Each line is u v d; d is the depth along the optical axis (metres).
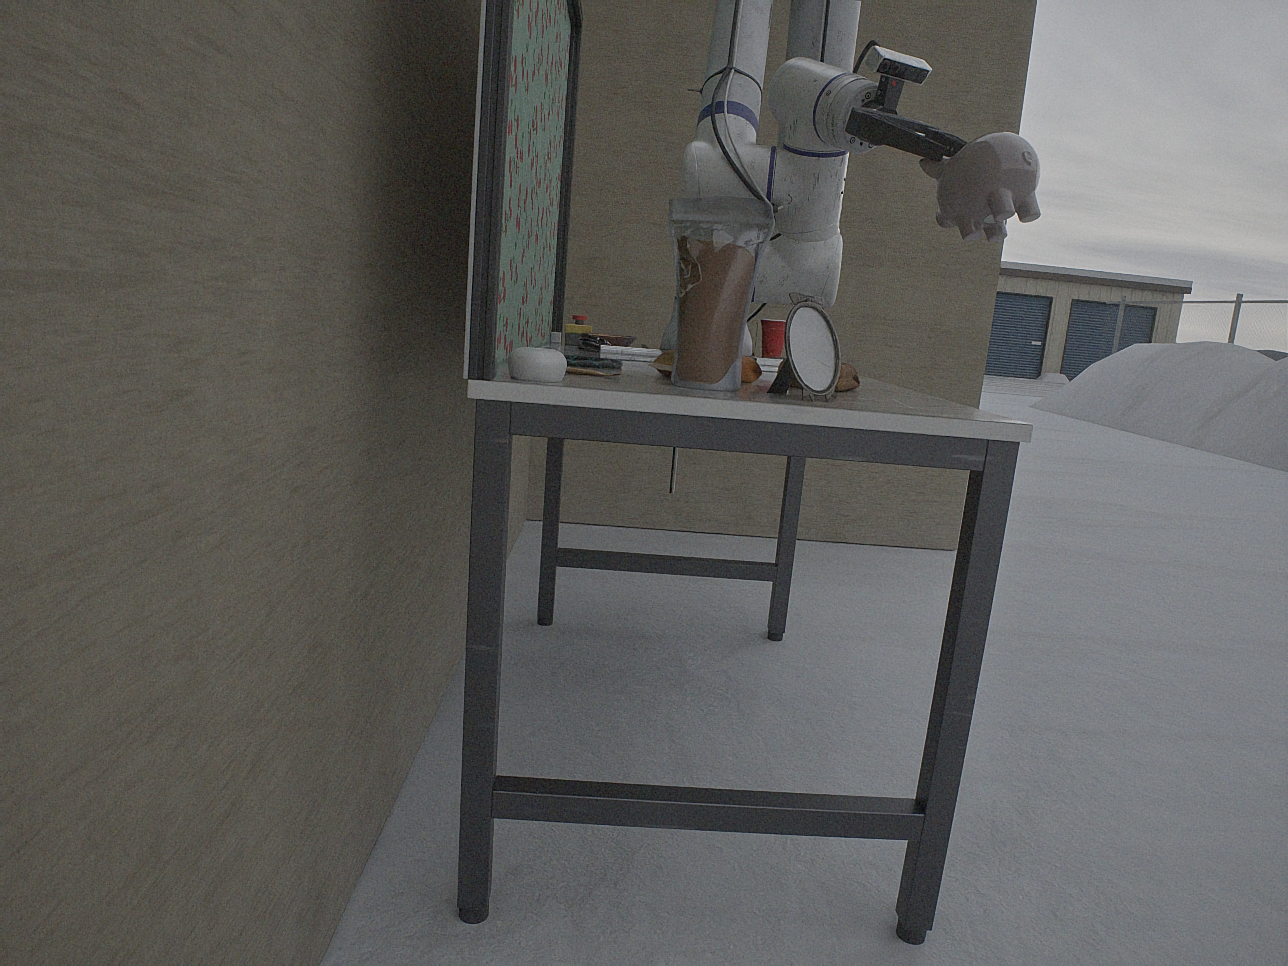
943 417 1.113
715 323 1.192
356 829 1.292
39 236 0.491
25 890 0.516
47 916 0.539
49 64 0.484
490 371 1.084
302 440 0.955
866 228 3.434
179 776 0.715
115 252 0.569
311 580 1.018
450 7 1.493
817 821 1.237
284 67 0.818
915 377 3.561
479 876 1.241
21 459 0.491
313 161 0.917
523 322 1.651
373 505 1.267
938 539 3.705
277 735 0.939
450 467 1.853
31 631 0.511
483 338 1.082
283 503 0.912
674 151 3.356
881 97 1.108
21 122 0.466
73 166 0.516
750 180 1.269
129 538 0.615
